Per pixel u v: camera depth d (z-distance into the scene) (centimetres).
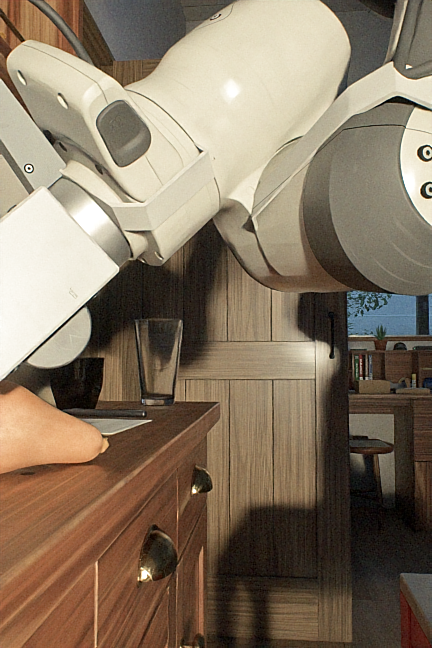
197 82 30.8
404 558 274.2
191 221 31.7
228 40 31.3
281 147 35.5
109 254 30.6
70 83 24.7
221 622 195.7
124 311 205.4
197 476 89.6
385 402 321.3
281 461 197.7
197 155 30.1
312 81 33.3
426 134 25.2
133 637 51.4
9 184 89.7
